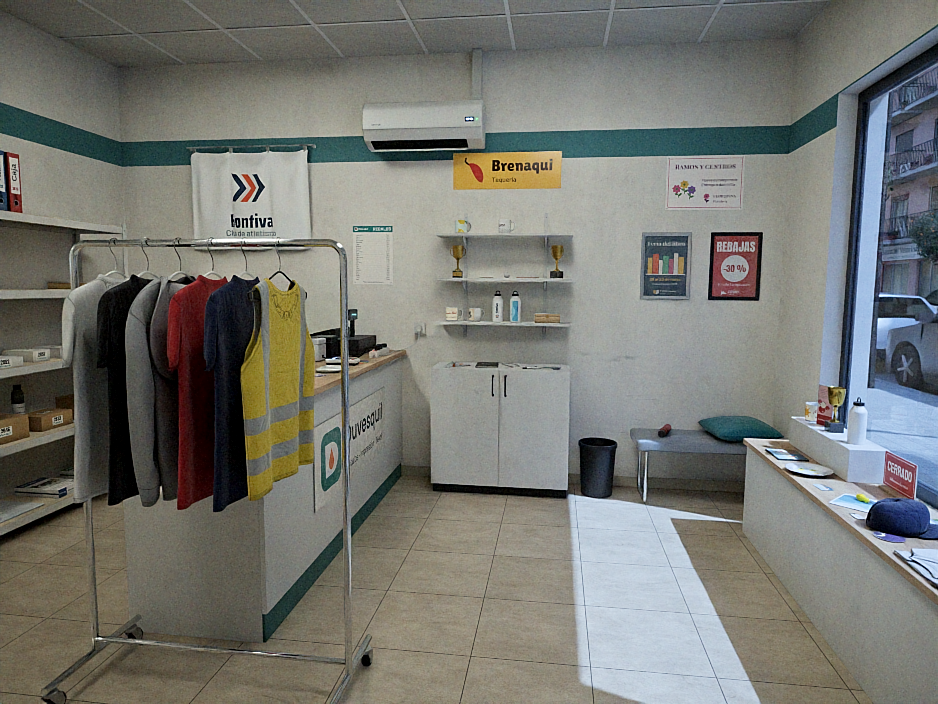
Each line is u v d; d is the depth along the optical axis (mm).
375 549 3309
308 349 2170
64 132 4114
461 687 2177
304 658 2095
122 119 4628
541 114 4217
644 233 4191
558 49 4159
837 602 2388
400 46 4151
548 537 3486
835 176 3368
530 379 4038
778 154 4040
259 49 4221
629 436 4356
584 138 4194
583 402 4376
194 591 2453
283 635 2490
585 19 3706
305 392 2173
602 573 3053
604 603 2763
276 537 2491
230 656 2346
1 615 2617
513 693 2147
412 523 3674
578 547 3355
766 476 3211
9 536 3432
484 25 3805
